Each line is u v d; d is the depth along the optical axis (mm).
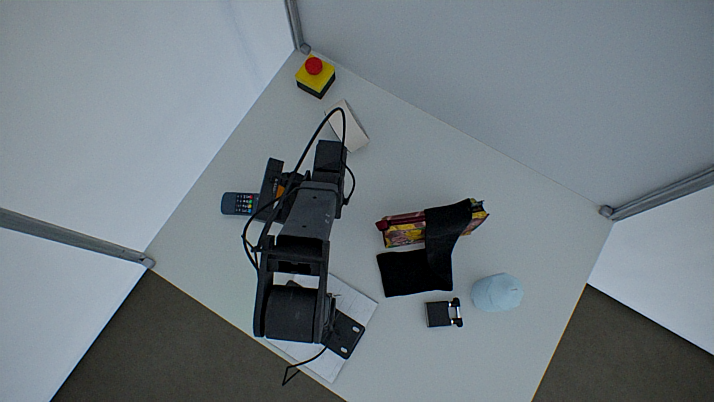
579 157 845
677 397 1512
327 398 1523
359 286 913
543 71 700
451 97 909
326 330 806
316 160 775
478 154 990
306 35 1018
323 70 991
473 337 883
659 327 1575
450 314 896
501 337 883
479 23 687
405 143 999
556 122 792
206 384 1540
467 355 874
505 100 819
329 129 1011
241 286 916
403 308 900
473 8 667
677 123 642
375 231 944
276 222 859
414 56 857
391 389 858
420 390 857
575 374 1536
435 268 896
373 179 976
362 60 977
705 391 1516
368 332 888
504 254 928
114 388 1539
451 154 991
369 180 976
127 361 1563
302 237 553
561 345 1562
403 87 980
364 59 969
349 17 864
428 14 733
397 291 903
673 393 1516
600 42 595
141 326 1595
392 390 858
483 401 851
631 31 556
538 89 743
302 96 1034
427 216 828
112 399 1530
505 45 697
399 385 860
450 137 1002
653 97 626
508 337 882
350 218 953
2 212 546
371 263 926
